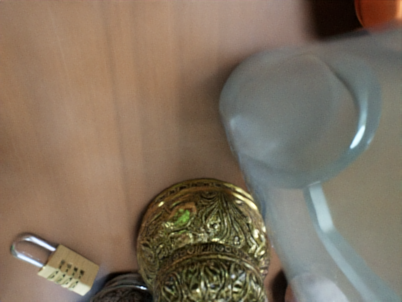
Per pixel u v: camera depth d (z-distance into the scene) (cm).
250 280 16.1
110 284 26.2
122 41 17.2
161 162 21.3
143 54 17.6
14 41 17.0
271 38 17.6
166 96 18.9
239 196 21.0
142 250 19.9
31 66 17.6
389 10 13.2
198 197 19.6
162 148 20.7
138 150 20.7
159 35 17.1
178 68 18.1
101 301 23.0
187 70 18.2
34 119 19.2
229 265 16.2
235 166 21.9
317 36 17.7
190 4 16.5
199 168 21.8
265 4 16.7
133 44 17.3
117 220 23.7
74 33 16.8
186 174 21.9
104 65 17.8
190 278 15.6
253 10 16.8
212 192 20.2
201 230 18.0
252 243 18.8
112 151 20.6
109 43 17.2
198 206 19.0
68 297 27.6
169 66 18.0
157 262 18.6
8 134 19.6
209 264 16.0
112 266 26.2
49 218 23.1
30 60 17.4
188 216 18.5
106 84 18.3
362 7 15.3
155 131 20.1
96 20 16.6
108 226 23.9
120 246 25.1
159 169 21.6
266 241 20.0
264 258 19.6
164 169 21.6
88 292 27.5
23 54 17.3
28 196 22.0
